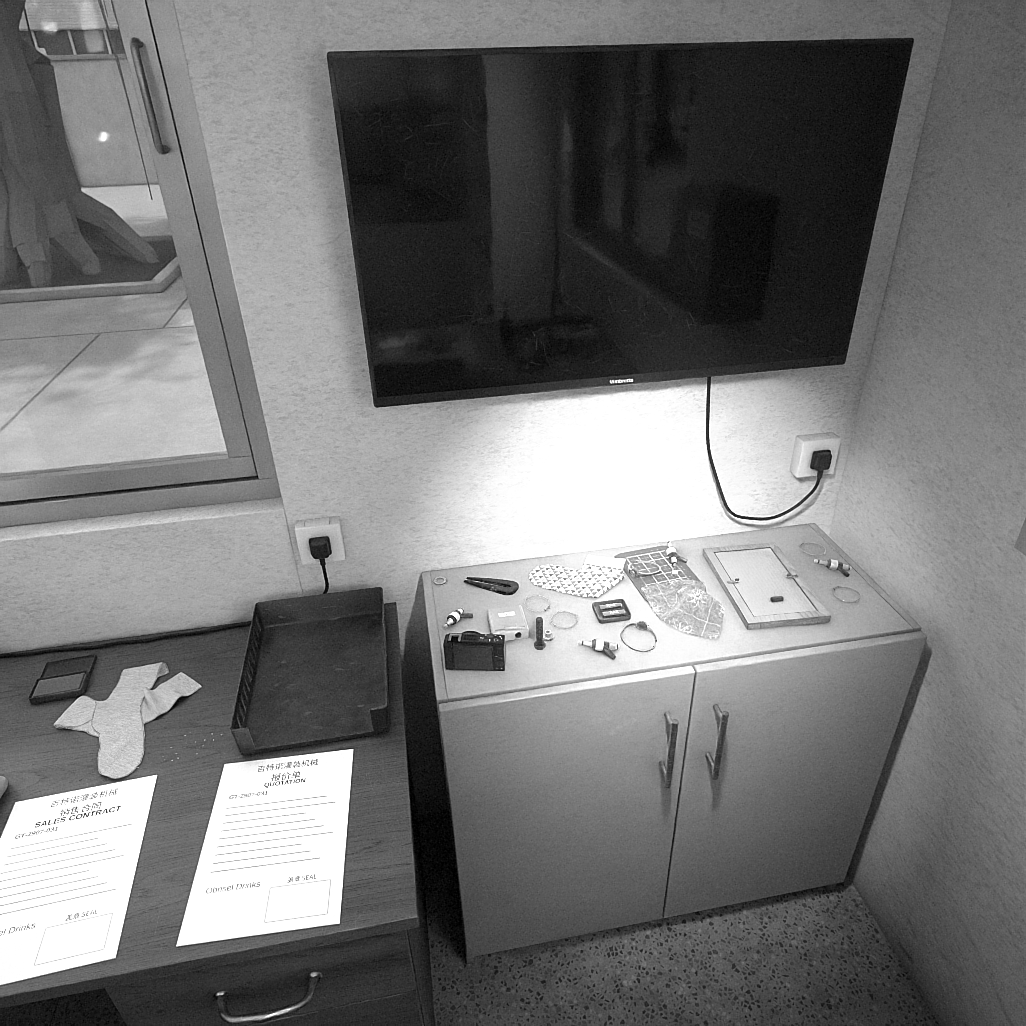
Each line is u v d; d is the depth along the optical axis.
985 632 1.266
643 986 1.594
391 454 1.407
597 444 1.478
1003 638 1.229
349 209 1.112
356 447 1.386
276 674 1.381
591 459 1.493
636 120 1.121
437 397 1.289
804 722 1.394
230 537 1.433
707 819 1.495
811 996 1.569
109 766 1.205
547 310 1.246
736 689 1.312
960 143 1.199
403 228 1.139
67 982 0.918
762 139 1.169
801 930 1.689
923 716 1.452
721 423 1.506
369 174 1.092
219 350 1.309
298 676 1.374
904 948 1.603
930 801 1.461
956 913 1.423
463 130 1.086
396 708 1.304
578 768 1.343
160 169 1.154
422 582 1.541
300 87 1.083
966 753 1.346
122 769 1.199
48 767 1.210
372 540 1.495
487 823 1.375
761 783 1.467
